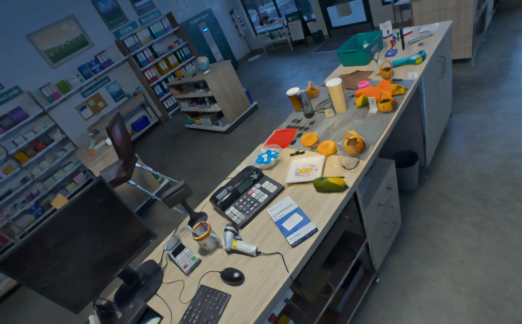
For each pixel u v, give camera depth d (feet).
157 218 10.637
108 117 16.907
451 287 4.567
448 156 6.916
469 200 5.693
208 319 2.796
